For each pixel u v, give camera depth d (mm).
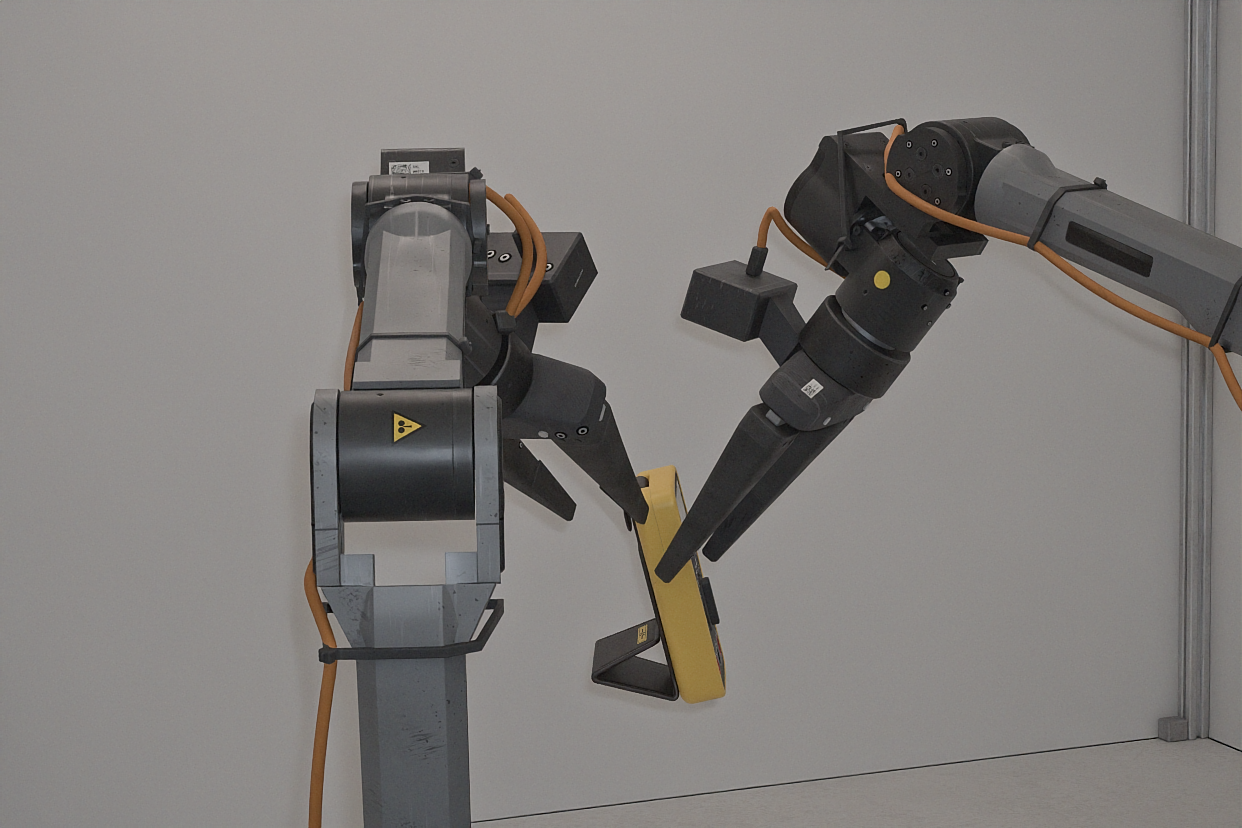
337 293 2391
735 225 2506
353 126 2379
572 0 2431
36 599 2334
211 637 2388
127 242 2325
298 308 2381
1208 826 2444
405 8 2382
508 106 2422
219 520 2379
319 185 2375
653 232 2481
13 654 2333
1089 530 2664
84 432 2332
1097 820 2465
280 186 2363
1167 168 2647
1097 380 2648
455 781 1429
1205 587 2690
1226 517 2663
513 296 1754
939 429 2598
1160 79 2634
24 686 2339
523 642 2484
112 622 2358
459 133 2411
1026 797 2534
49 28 2284
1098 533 2667
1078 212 1783
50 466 2325
